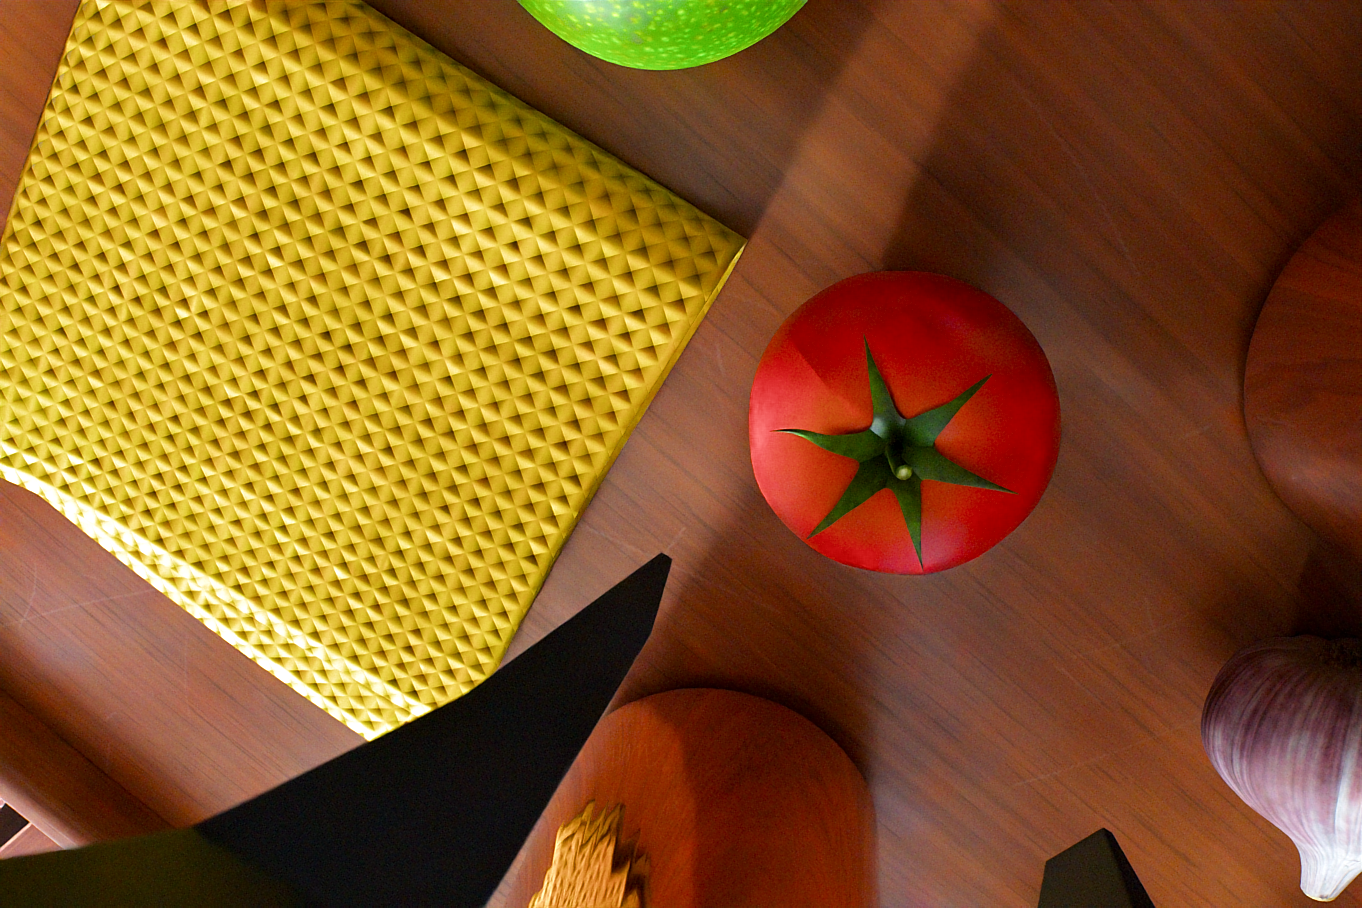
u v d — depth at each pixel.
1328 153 0.168
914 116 0.179
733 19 0.137
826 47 0.177
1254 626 0.202
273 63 0.183
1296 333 0.158
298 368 0.206
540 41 0.185
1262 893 0.225
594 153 0.182
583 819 0.187
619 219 0.182
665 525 0.217
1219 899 0.228
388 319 0.198
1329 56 0.163
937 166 0.181
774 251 0.192
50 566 0.254
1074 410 0.193
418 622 0.223
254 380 0.209
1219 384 0.186
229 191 0.194
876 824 0.221
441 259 0.192
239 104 0.187
